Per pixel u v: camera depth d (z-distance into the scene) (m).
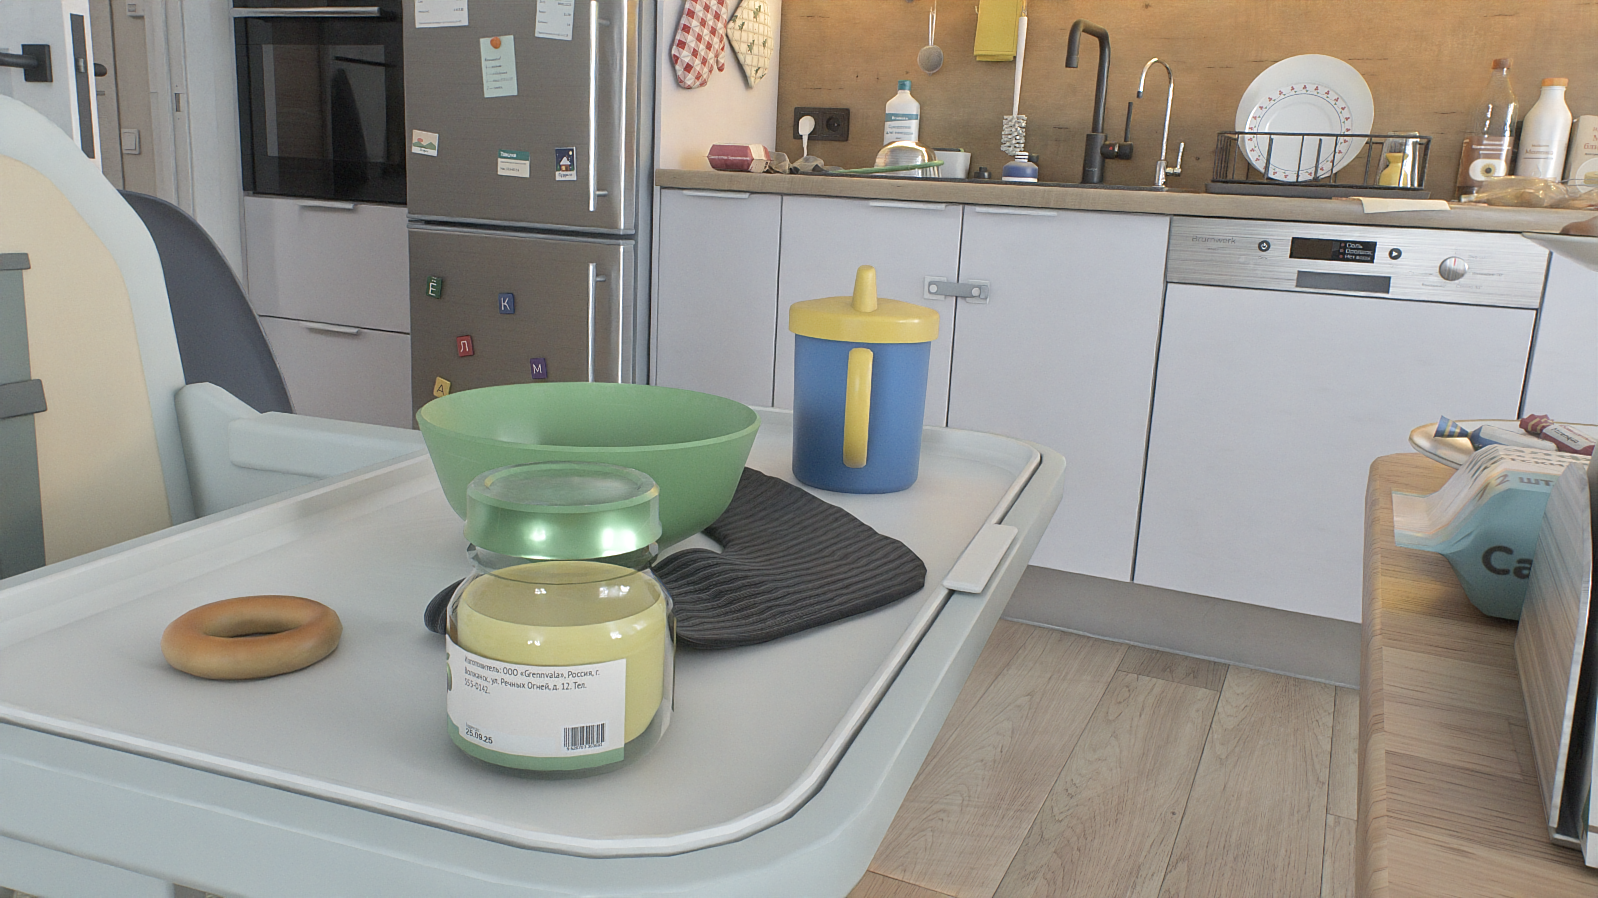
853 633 0.404
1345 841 1.749
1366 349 2.136
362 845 0.246
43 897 0.320
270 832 0.253
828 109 3.076
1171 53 2.720
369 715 0.328
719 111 2.877
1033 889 1.588
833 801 0.271
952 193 2.380
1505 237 2.018
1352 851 1.723
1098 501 2.384
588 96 2.588
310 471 0.725
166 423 0.752
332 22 2.985
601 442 0.523
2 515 0.635
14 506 0.641
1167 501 2.327
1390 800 0.306
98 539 0.689
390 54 2.927
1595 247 0.537
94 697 0.332
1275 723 2.127
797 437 0.595
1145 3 2.725
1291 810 1.828
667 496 0.424
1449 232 2.050
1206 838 1.736
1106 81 2.701
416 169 2.817
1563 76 2.424
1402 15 2.521
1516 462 0.449
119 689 0.337
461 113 2.736
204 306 1.152
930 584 0.457
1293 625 2.322
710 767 0.308
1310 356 2.176
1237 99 2.679
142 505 0.717
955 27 2.913
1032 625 2.542
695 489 0.431
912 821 1.740
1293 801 1.856
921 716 0.320
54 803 0.272
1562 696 0.299
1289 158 2.442
